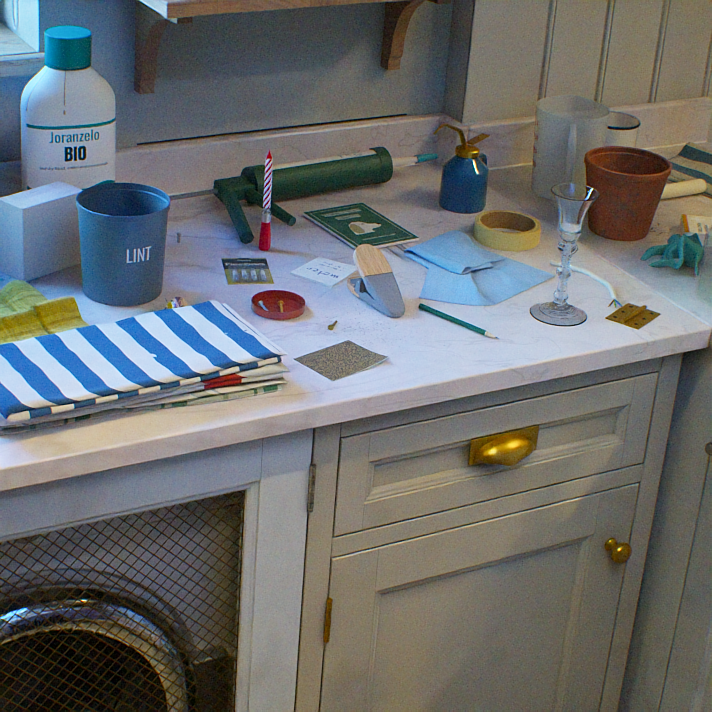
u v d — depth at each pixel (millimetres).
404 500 2018
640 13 2630
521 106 2596
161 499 1837
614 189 2312
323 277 2166
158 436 1770
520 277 2211
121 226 1996
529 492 2119
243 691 2032
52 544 1803
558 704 2345
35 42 2238
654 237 2381
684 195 2534
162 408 1825
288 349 1977
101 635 1961
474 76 2527
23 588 1911
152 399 1806
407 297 2135
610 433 2158
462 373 1951
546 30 2560
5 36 2287
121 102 2325
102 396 1761
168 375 1803
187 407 1831
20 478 1705
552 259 2281
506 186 2528
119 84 2312
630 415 2148
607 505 2203
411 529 2046
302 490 1932
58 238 2115
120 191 2092
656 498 2247
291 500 1930
